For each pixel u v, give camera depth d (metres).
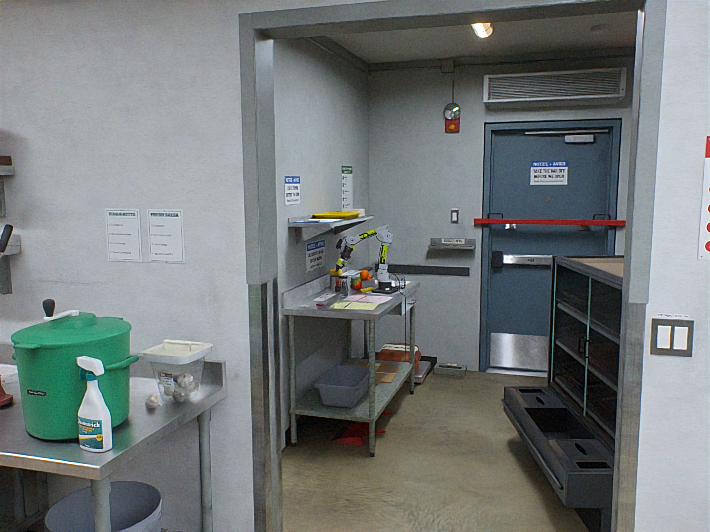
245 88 2.185
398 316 5.638
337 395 3.909
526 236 5.328
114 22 2.307
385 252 4.238
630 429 1.958
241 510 2.419
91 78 2.367
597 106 4.938
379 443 3.982
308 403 4.000
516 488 3.399
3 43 2.462
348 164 4.986
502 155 5.301
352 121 5.047
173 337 2.409
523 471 3.597
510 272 5.406
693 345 1.876
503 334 5.491
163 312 2.408
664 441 1.934
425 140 5.365
